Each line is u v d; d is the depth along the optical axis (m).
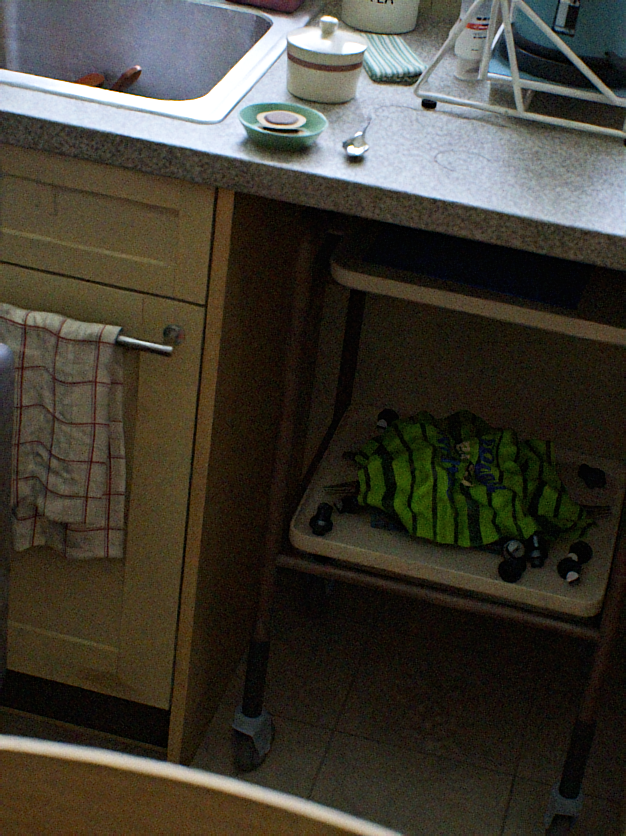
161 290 1.930
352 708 2.456
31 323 1.926
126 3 2.270
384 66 2.077
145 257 1.925
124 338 1.918
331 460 2.322
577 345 2.495
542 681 2.556
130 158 1.847
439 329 2.537
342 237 2.032
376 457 2.191
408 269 2.016
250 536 2.381
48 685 2.325
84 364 1.935
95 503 2.026
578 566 2.133
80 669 2.214
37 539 2.096
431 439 2.210
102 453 1.991
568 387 2.530
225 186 1.836
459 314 2.518
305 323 1.969
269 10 2.242
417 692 2.503
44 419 1.990
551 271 2.055
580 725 2.132
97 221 1.918
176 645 2.171
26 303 1.980
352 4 2.215
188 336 1.949
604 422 2.542
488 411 2.580
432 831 2.264
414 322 2.541
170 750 2.240
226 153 1.824
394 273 2.009
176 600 2.125
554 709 2.504
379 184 1.798
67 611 2.185
